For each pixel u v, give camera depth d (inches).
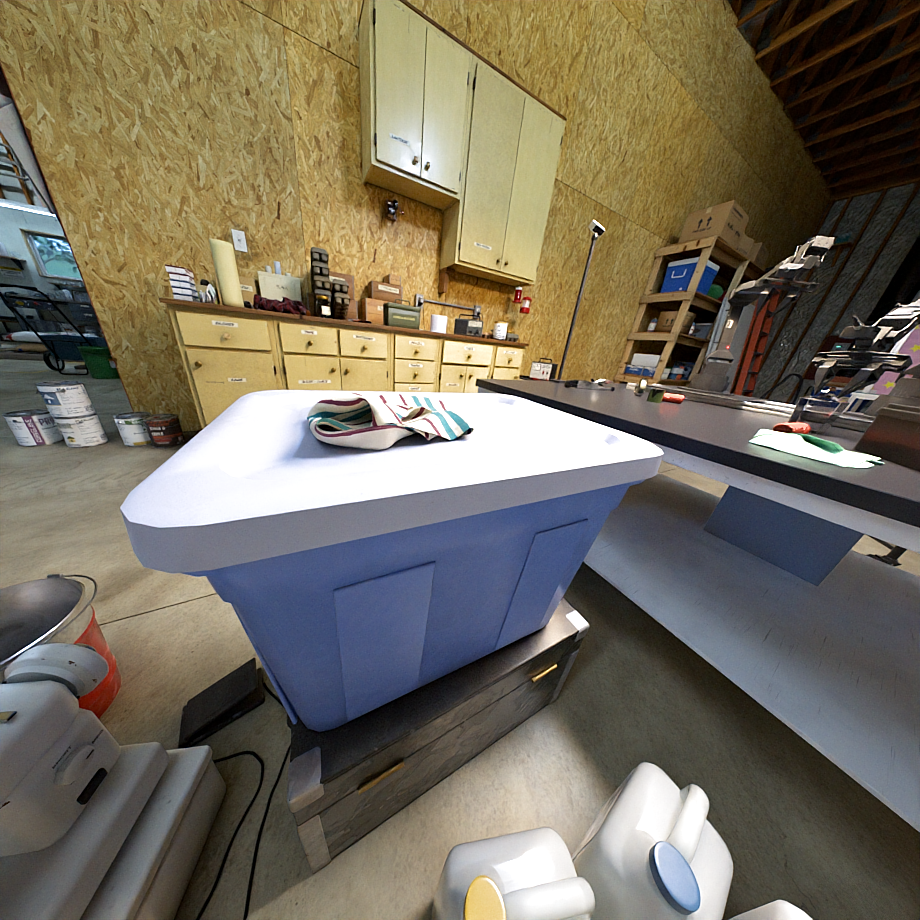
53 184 54.78
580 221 114.98
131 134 56.72
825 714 20.50
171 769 16.76
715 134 131.19
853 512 15.73
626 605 38.54
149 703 23.93
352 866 17.57
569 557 17.10
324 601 10.02
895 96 164.35
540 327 126.99
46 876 11.86
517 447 14.59
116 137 56.04
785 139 157.42
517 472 10.48
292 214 72.81
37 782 11.55
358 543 8.71
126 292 64.65
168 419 68.60
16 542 38.34
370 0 57.28
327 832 15.75
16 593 21.67
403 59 62.47
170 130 58.76
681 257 147.35
